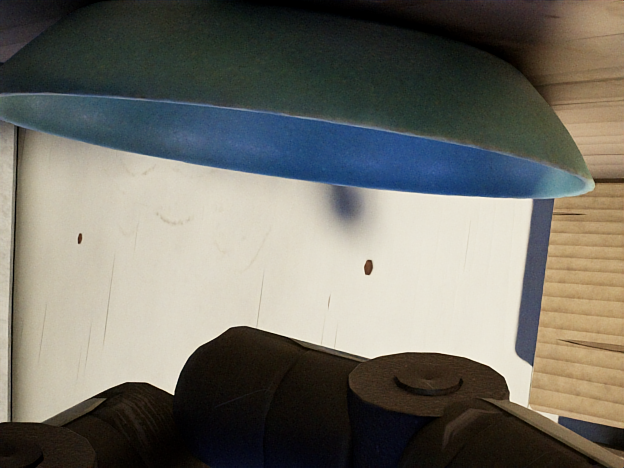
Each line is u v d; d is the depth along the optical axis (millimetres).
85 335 1060
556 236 568
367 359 152
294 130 414
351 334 760
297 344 155
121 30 299
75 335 1076
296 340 157
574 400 547
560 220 567
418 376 145
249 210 873
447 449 134
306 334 798
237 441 150
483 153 391
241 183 887
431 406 139
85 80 290
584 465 127
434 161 405
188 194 947
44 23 372
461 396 141
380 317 739
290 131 415
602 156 488
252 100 278
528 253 647
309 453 145
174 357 932
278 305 828
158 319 960
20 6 352
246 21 293
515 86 313
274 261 839
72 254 1103
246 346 154
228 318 877
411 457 136
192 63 285
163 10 301
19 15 365
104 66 291
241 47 287
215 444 152
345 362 150
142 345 975
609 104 380
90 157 1098
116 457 156
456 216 696
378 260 748
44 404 1109
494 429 133
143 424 161
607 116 400
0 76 315
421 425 138
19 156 1234
